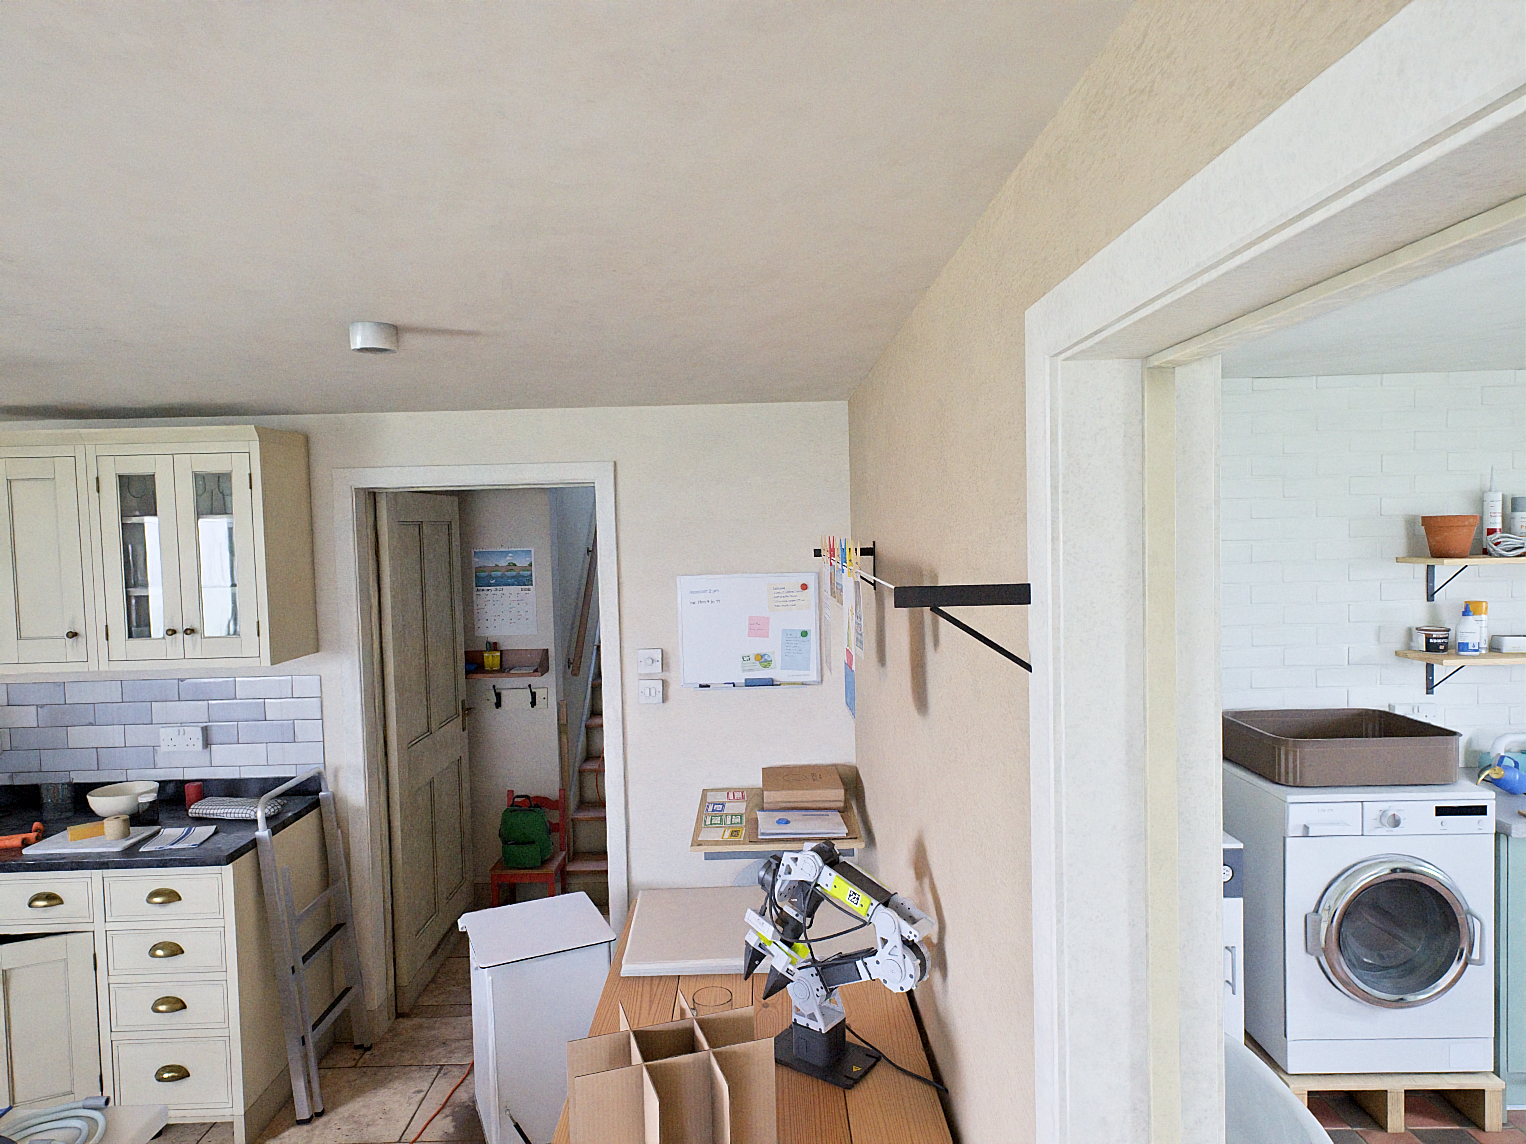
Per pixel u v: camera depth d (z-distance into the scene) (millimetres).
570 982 2797
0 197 1178
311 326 1934
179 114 956
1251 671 3382
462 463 3353
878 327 2084
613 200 1231
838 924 2416
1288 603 3372
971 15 804
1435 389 3332
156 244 1375
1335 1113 2915
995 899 1354
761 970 2238
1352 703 3385
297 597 3242
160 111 949
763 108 971
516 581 4569
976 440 1396
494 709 4589
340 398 2969
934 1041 1901
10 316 1796
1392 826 2774
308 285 1616
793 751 3400
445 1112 3024
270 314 1822
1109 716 1022
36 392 2715
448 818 4163
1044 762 1051
